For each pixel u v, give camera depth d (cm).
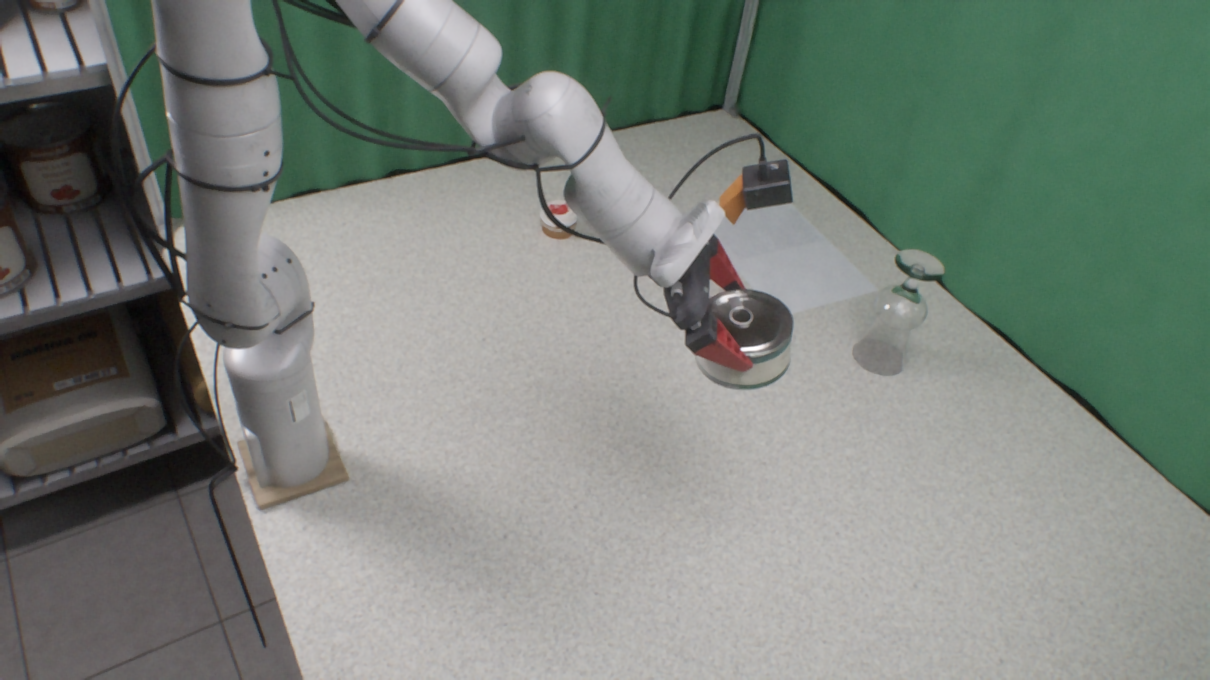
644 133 179.3
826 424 126.3
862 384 133.0
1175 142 111.9
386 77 147.8
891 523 114.7
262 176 76.7
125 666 160.4
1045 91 126.0
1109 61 117.0
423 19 67.9
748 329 89.9
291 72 72.9
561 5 155.3
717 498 114.8
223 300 84.5
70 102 168.0
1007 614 106.5
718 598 104.2
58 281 149.0
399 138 76.2
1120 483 123.9
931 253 154.7
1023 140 131.3
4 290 144.3
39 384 166.7
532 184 162.0
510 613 100.0
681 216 82.8
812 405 128.7
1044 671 101.5
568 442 119.0
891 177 157.0
